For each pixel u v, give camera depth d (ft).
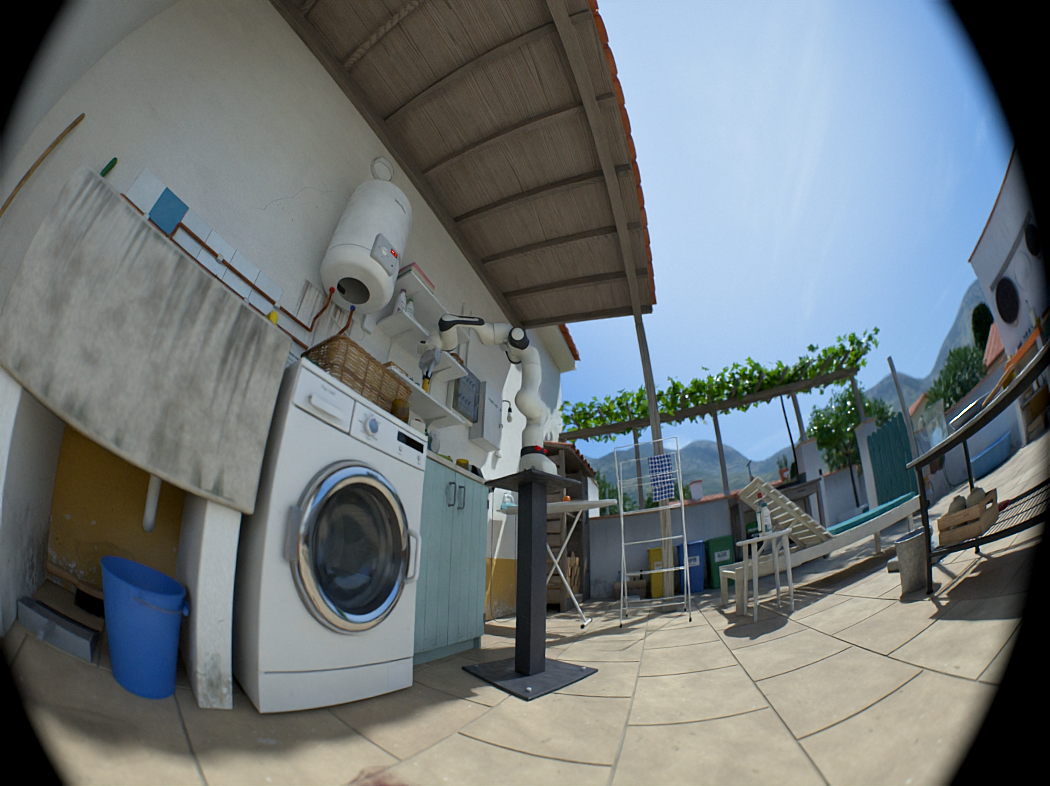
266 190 3.765
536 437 5.021
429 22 4.512
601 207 8.170
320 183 4.857
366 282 4.546
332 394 2.823
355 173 5.742
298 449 2.399
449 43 4.943
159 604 1.036
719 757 1.215
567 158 7.118
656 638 4.990
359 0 3.875
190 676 1.192
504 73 5.484
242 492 1.838
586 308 12.135
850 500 13.863
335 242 4.254
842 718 0.753
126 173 1.449
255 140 3.446
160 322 1.308
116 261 0.907
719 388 12.435
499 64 5.311
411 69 5.472
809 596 4.101
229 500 1.719
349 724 1.861
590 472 14.134
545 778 1.488
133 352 1.094
